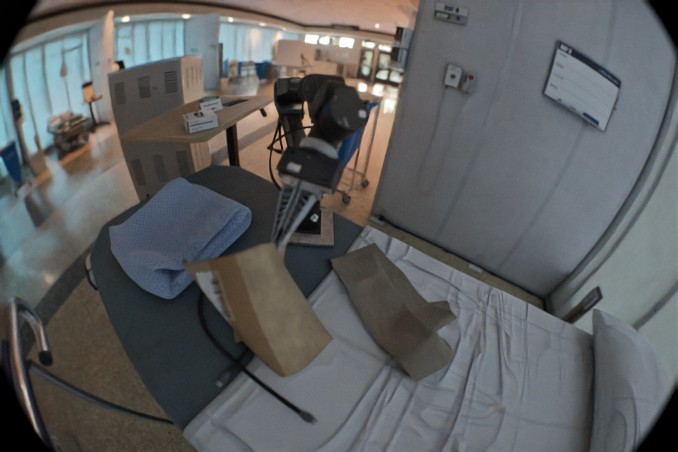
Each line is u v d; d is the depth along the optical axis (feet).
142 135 2.089
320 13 25.245
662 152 1.198
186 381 0.837
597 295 2.517
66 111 7.460
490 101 3.416
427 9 3.029
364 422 0.853
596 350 0.942
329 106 0.905
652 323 0.920
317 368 1.066
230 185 2.277
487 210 4.505
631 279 1.736
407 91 4.190
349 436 0.788
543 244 4.006
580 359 1.021
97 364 1.855
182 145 4.251
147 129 2.260
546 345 1.187
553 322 1.345
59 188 4.764
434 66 3.636
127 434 1.285
